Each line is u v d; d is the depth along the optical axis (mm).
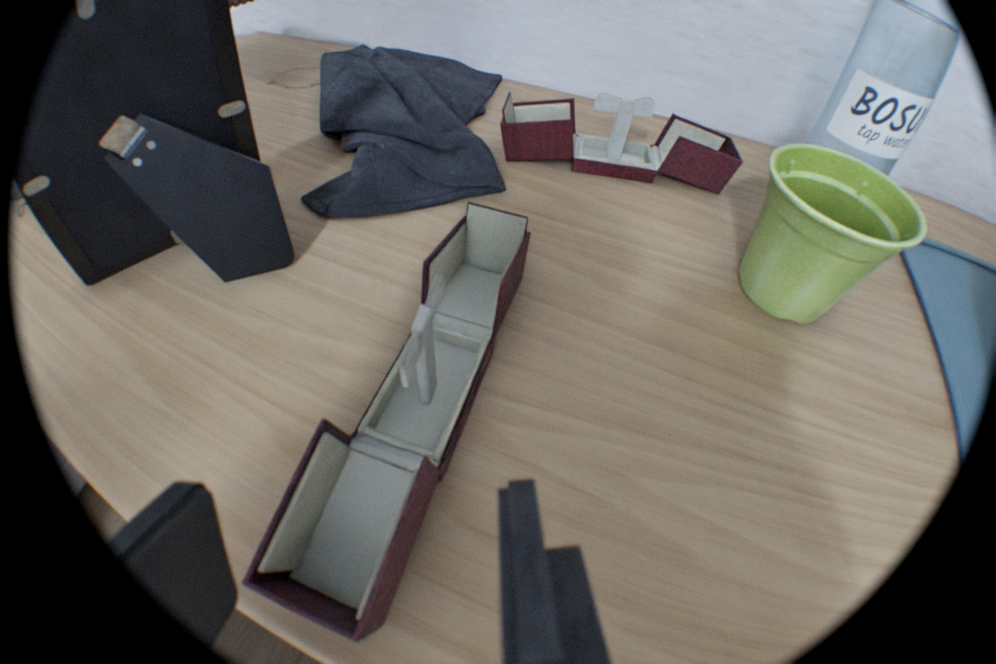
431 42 524
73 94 165
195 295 244
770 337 255
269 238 253
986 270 320
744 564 164
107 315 226
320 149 368
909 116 274
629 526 175
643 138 428
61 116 166
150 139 204
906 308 281
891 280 302
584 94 496
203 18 190
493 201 333
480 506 177
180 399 196
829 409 220
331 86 378
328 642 135
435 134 336
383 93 358
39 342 204
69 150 180
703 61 428
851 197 260
